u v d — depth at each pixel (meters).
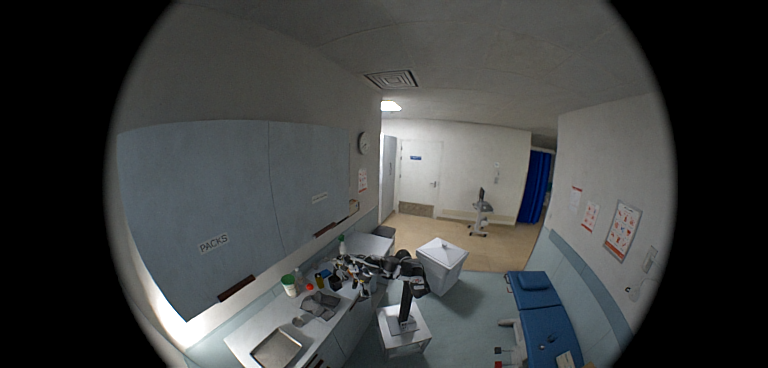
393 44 0.888
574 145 1.131
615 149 0.459
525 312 0.875
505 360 0.730
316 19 0.541
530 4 0.215
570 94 0.778
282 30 0.551
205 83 0.315
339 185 1.031
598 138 0.689
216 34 0.226
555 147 4.397
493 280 2.041
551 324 0.608
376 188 2.468
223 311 0.406
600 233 0.615
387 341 0.928
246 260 0.432
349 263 1.080
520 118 2.251
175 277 0.131
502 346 0.923
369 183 2.214
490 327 1.237
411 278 0.646
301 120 0.993
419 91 1.926
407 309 1.022
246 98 0.568
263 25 0.434
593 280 0.506
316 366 0.510
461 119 3.466
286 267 0.959
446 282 1.838
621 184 0.402
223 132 0.327
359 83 1.596
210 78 0.329
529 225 3.785
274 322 0.620
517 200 3.564
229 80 0.434
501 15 0.384
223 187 0.356
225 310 0.422
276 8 0.349
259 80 0.603
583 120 0.889
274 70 0.669
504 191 3.656
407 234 3.616
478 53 0.828
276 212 0.589
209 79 0.326
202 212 0.278
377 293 1.832
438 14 0.524
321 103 1.142
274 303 0.766
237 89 0.498
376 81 1.633
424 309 1.679
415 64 1.187
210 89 0.354
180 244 0.184
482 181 3.815
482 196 3.358
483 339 1.100
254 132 0.445
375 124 2.151
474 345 1.054
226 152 0.353
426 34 0.733
